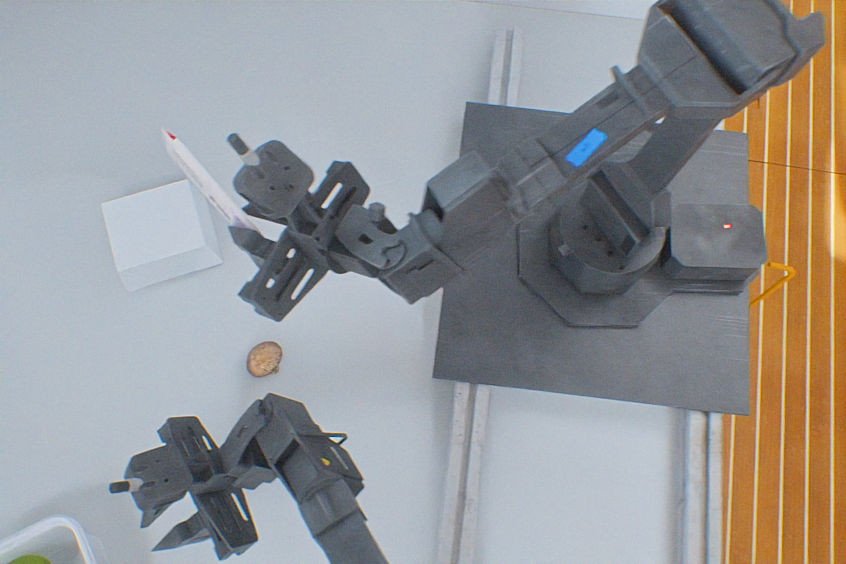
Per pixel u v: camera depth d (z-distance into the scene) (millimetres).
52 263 1047
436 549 939
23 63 1142
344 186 701
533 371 961
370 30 1166
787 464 1753
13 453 969
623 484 965
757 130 2015
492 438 981
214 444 836
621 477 968
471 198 580
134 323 1022
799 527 1711
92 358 1007
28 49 1149
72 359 1006
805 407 1793
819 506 1725
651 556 939
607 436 983
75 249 1053
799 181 1971
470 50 1157
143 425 981
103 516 947
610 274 922
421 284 619
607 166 860
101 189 1081
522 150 610
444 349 968
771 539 1702
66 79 1135
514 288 994
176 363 1006
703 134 734
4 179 1084
